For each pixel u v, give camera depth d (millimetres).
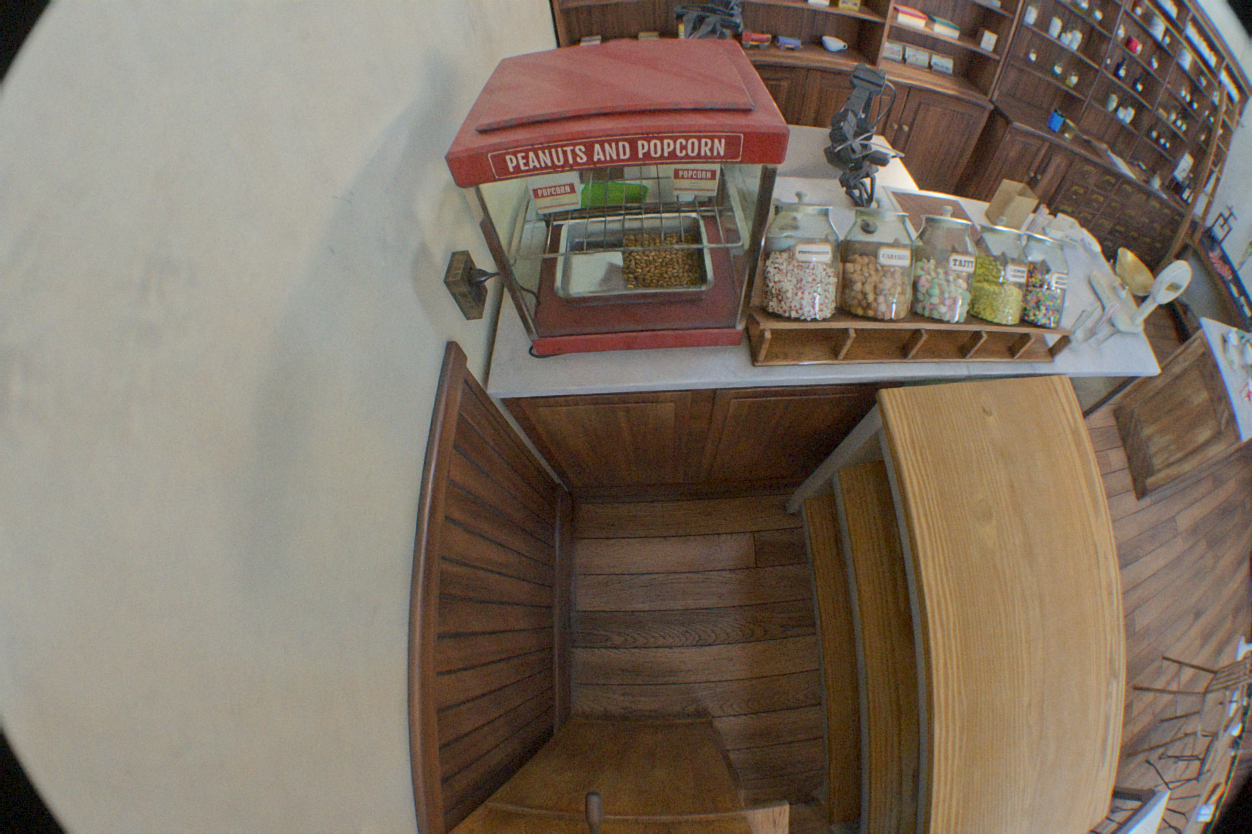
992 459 727
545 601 1241
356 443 472
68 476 104
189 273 220
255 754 204
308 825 216
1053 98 1454
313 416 395
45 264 73
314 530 378
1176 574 1106
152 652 145
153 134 142
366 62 402
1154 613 1067
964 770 469
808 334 865
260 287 309
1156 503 1335
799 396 946
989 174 1782
